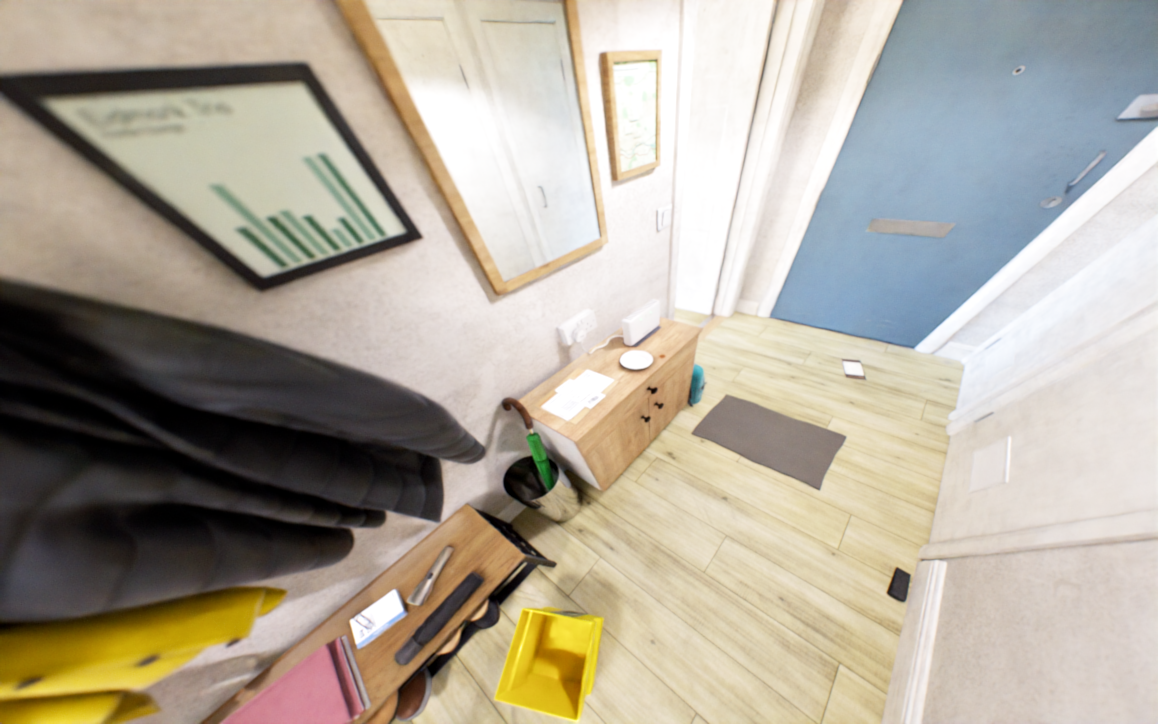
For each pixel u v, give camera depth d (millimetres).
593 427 898
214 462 383
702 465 1526
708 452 1576
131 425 352
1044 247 1336
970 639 818
